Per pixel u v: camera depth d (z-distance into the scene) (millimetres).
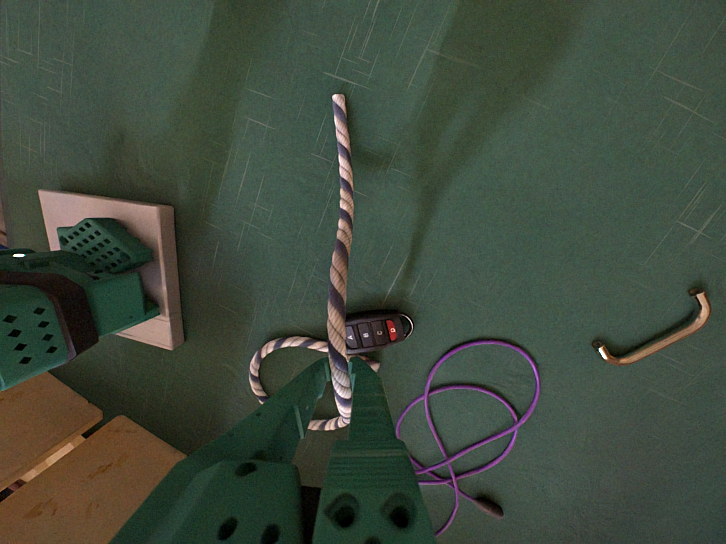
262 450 59
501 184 151
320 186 169
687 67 119
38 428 236
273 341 202
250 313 206
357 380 90
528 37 128
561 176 144
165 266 191
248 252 191
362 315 179
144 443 265
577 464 197
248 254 191
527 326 172
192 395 246
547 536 225
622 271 152
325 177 167
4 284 103
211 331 218
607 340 165
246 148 170
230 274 199
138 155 184
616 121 131
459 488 224
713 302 147
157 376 248
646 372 167
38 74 178
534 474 207
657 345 154
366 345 183
